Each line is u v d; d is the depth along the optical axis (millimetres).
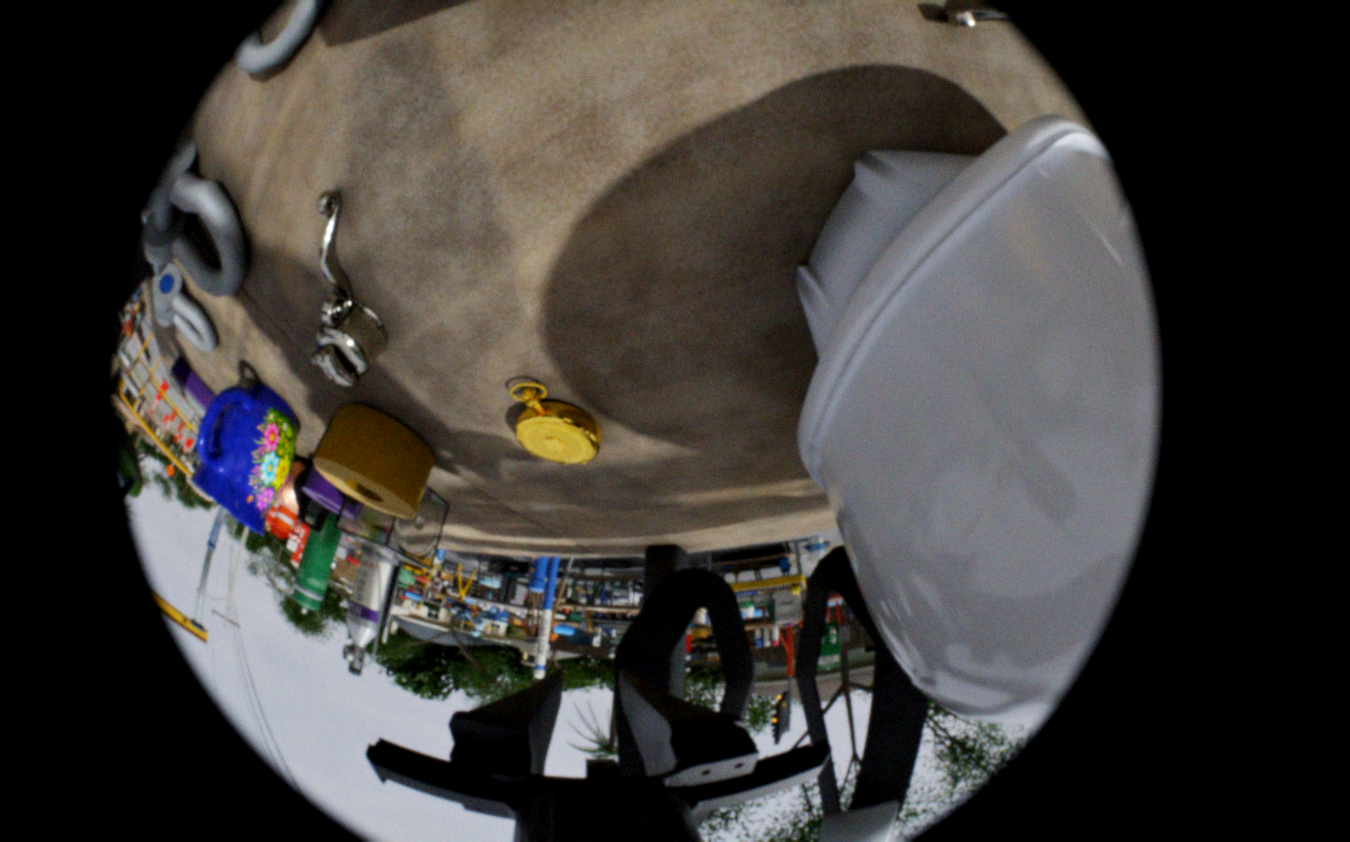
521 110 75
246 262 98
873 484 64
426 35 50
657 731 89
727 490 244
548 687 112
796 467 215
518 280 122
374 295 127
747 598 3275
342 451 171
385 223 101
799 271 109
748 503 262
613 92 72
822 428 86
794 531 320
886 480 60
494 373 163
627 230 106
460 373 165
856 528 73
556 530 349
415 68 59
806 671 186
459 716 70
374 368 166
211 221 59
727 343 140
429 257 114
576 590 4938
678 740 78
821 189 87
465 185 93
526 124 79
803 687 186
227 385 209
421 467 218
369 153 78
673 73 67
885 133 67
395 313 135
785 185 88
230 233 74
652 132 81
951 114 53
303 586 340
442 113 73
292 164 71
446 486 289
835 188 86
